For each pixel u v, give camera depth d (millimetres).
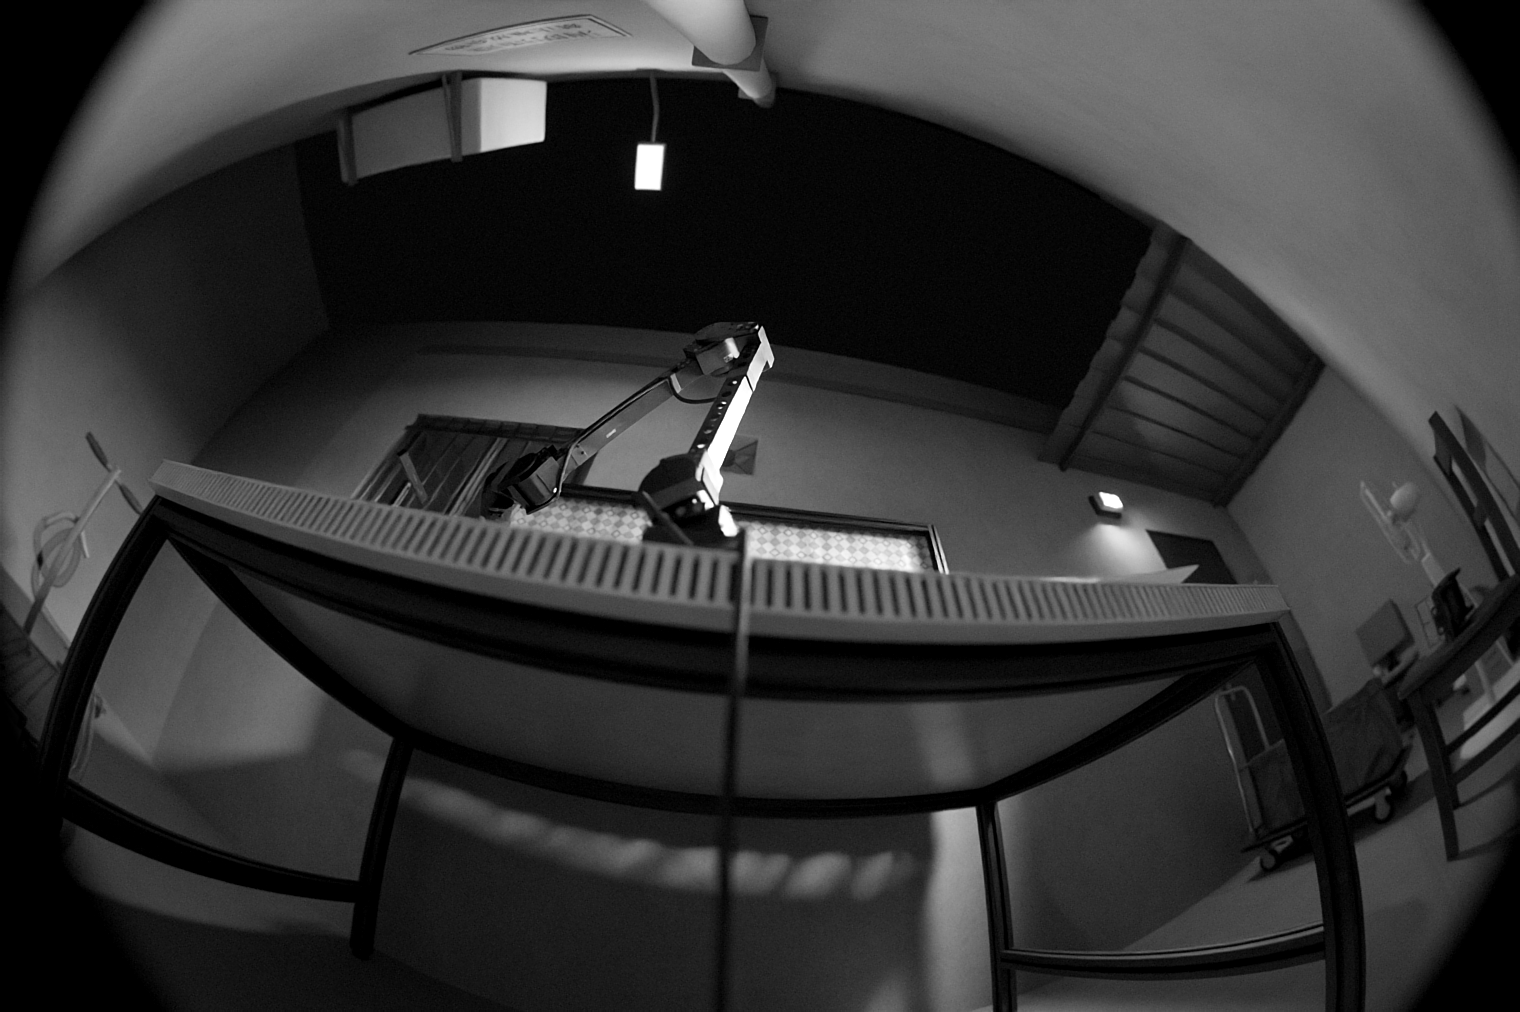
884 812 987
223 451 1405
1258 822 989
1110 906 870
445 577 269
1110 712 610
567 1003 589
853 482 2127
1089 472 2653
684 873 930
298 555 271
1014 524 2126
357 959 373
